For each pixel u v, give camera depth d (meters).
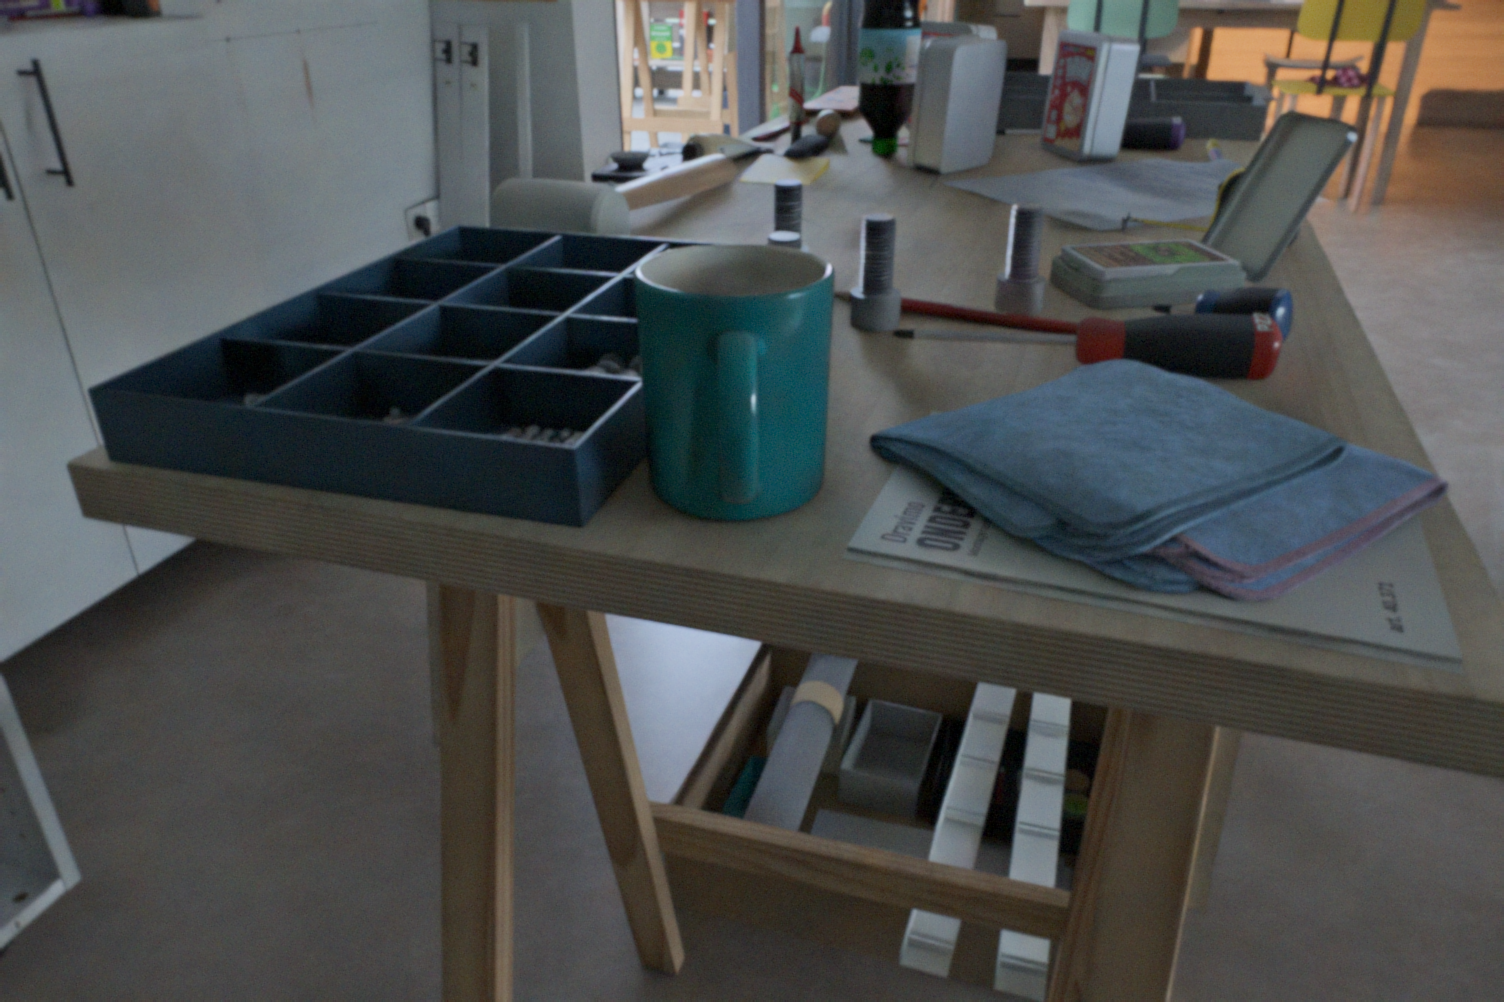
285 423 0.462
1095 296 0.695
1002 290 0.689
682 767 1.473
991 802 1.328
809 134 1.311
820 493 0.471
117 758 1.492
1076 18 4.295
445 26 2.900
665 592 0.426
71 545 1.635
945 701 1.492
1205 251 0.730
